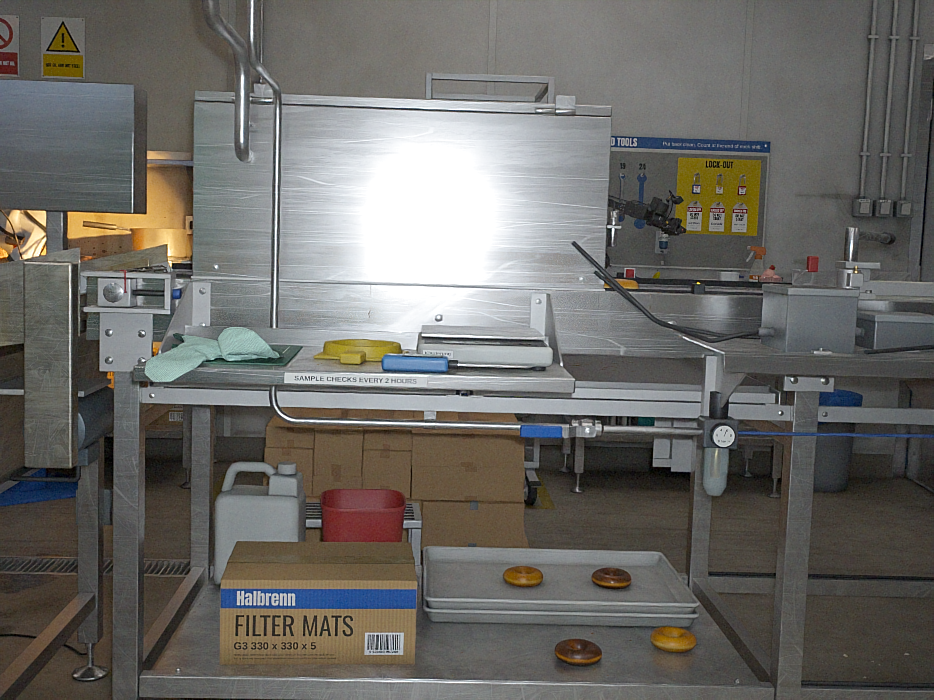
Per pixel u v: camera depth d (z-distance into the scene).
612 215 2.308
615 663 2.145
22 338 1.964
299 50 5.288
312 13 5.273
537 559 2.696
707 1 5.330
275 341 1.891
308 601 2.076
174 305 1.933
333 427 3.596
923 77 5.395
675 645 2.200
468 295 1.961
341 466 3.585
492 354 1.647
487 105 1.946
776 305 1.795
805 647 3.178
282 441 3.587
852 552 4.185
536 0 5.302
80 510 2.753
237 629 2.071
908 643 3.240
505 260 1.967
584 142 1.952
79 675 2.785
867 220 5.458
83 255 5.331
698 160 5.385
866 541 4.349
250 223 1.946
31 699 2.664
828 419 2.025
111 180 2.629
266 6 5.263
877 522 4.657
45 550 3.870
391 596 2.089
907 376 1.717
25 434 1.941
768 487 5.257
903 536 4.445
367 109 1.934
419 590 2.543
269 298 1.950
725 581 2.734
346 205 1.948
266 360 1.655
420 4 5.286
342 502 2.658
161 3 5.246
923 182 5.445
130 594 1.996
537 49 5.325
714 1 5.331
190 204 5.340
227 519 2.493
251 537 2.495
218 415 5.443
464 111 1.955
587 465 5.518
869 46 5.376
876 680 2.955
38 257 1.951
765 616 3.431
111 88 2.609
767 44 5.359
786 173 5.422
